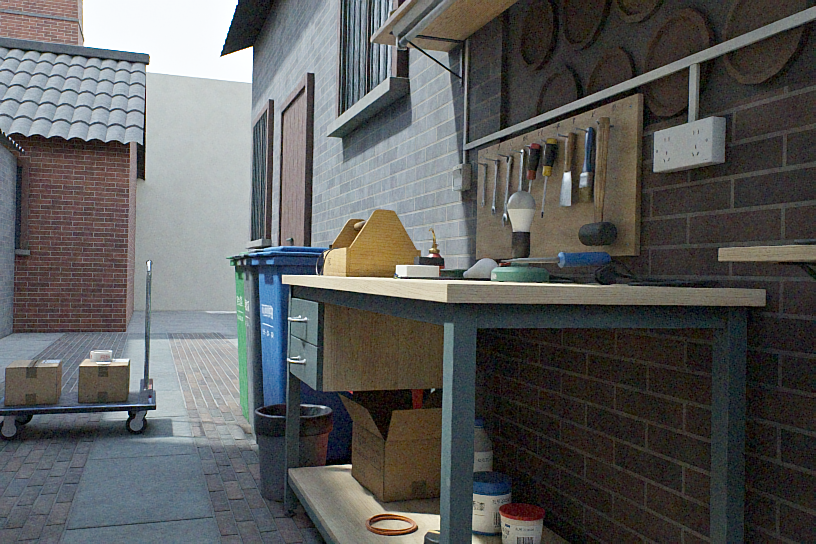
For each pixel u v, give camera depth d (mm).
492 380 2384
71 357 6775
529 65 2201
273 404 2876
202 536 2308
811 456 1242
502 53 2378
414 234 3123
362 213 3902
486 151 2431
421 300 1323
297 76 5769
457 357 1164
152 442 3539
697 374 1499
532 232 2125
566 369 1965
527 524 1774
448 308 1182
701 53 1496
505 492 1914
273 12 7014
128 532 2332
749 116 1386
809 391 1248
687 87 1569
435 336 2221
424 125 3038
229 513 2529
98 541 2253
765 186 1346
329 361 2120
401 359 2187
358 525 1955
